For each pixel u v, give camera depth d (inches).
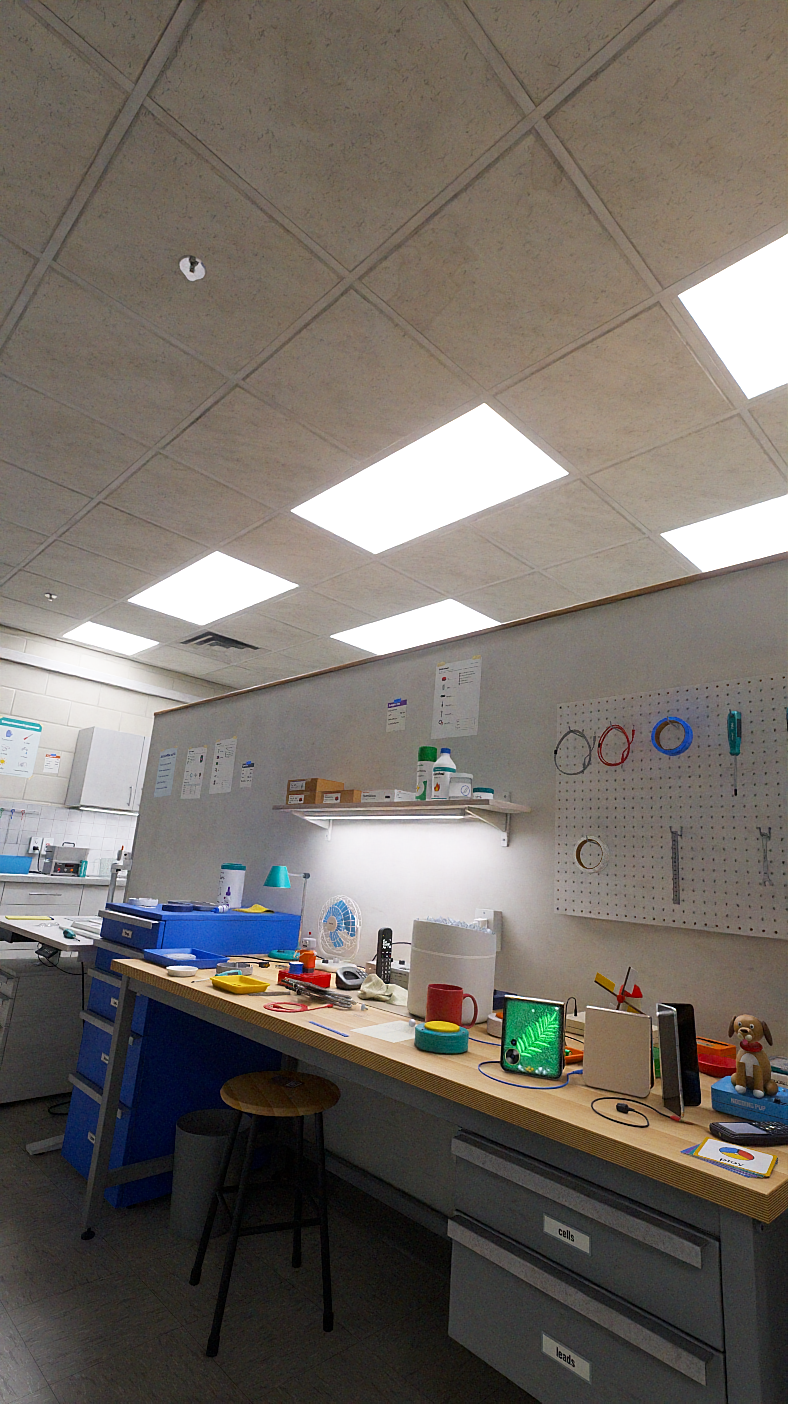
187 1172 80.71
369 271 73.20
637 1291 36.04
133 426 102.59
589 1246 38.20
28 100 59.17
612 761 73.73
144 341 85.43
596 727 76.07
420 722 97.81
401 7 50.90
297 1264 75.40
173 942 92.03
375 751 103.43
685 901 65.02
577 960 72.52
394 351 83.96
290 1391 57.92
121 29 53.62
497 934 79.45
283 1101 69.27
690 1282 34.43
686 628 72.10
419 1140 81.87
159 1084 88.46
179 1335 63.60
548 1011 49.44
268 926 102.69
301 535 132.35
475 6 50.53
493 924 79.12
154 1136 87.24
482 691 90.65
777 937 58.91
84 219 69.69
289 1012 62.71
